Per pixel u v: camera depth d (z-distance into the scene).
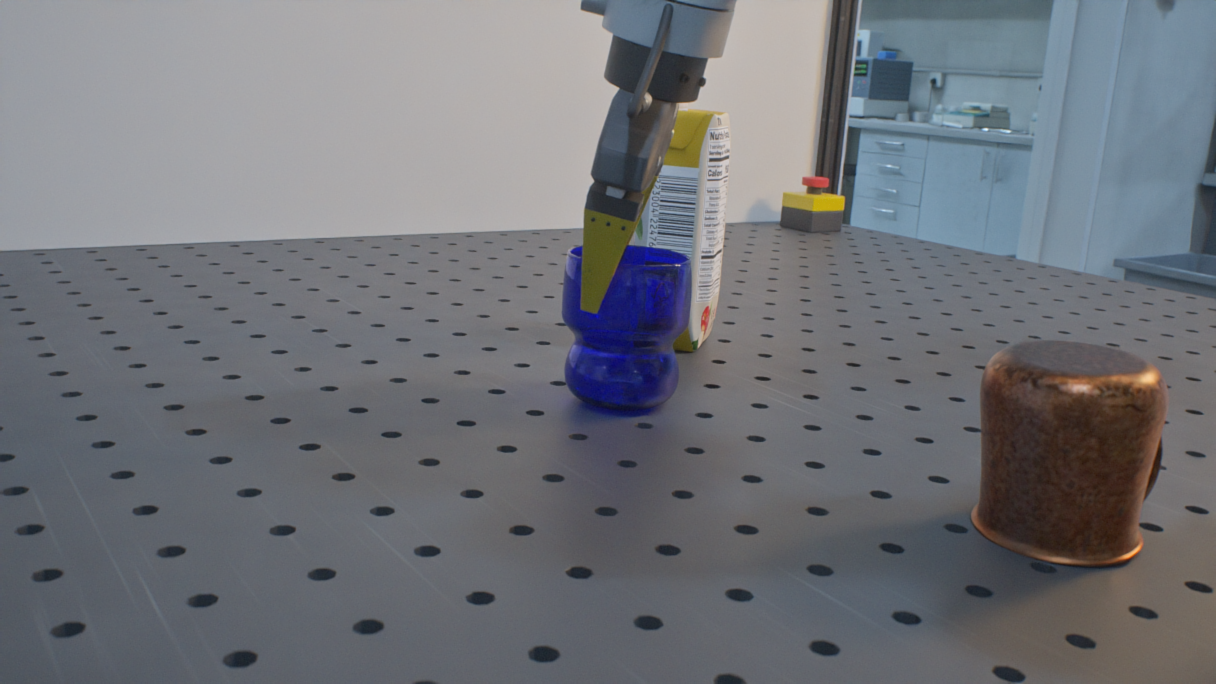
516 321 0.939
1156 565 0.522
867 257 1.419
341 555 0.479
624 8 0.614
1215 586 0.502
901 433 0.700
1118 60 2.866
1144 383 0.499
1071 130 2.968
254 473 0.565
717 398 0.751
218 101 1.191
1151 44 2.938
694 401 0.741
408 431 0.645
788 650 0.423
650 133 0.614
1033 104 5.997
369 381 0.739
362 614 0.429
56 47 1.087
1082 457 0.499
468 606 0.441
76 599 0.426
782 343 0.921
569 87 1.449
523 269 1.181
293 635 0.410
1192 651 0.440
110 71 1.121
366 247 1.256
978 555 0.521
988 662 0.423
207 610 0.424
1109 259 3.064
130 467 0.562
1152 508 0.596
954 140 5.670
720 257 0.890
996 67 6.174
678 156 0.830
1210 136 3.228
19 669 0.375
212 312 0.902
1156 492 0.621
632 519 0.538
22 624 0.404
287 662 0.392
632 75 0.630
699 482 0.593
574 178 1.487
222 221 1.224
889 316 1.059
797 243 1.503
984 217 5.557
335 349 0.813
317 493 0.545
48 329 0.817
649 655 0.413
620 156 0.608
